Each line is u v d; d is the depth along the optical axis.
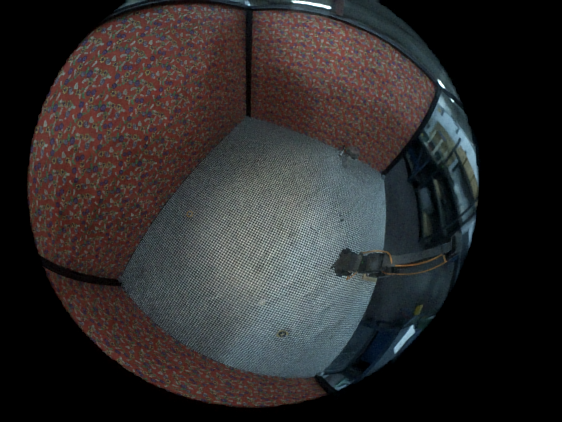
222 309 0.440
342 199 0.736
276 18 0.376
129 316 0.243
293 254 0.584
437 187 0.878
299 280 0.517
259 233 0.639
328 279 0.507
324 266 0.544
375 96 0.501
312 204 0.720
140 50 0.192
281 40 0.513
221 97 0.741
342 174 0.836
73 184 0.179
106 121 0.246
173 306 0.417
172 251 0.570
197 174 0.813
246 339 0.352
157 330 0.289
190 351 0.257
